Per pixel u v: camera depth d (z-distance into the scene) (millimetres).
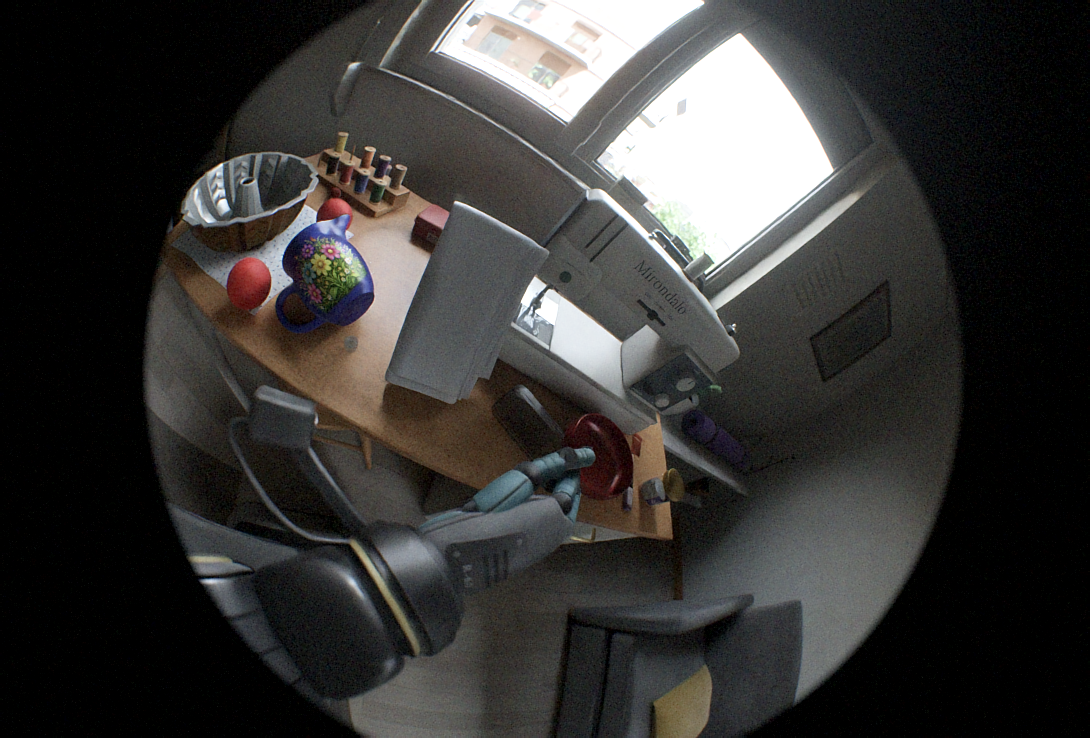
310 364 246
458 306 296
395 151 574
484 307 303
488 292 299
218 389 480
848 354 827
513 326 389
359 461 776
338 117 450
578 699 532
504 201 695
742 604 748
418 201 539
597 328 557
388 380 289
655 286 346
